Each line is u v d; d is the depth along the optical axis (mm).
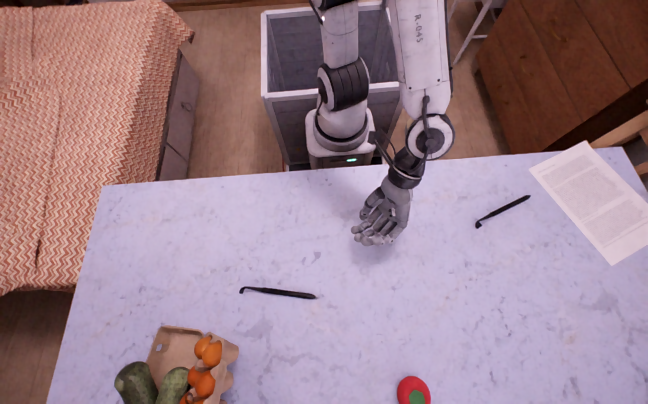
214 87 1824
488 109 1699
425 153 397
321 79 673
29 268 820
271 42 1156
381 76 1233
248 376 543
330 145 848
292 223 660
